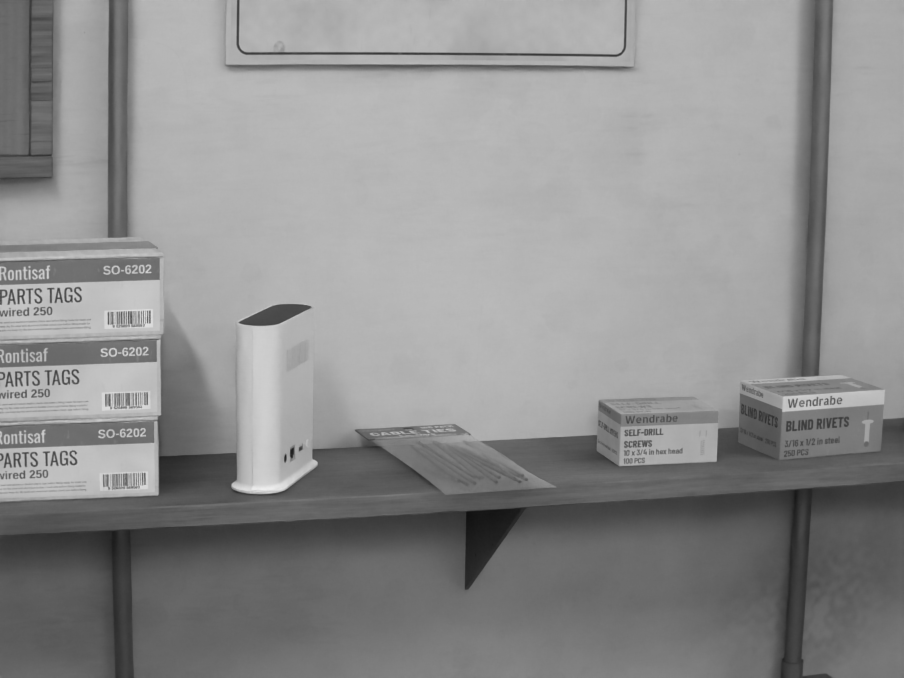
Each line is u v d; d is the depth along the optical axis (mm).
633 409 1921
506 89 1994
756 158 2083
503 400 2047
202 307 1943
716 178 2074
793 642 2165
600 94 2023
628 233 2056
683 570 2137
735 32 2053
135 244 1787
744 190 2085
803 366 2119
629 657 2136
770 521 2158
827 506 2175
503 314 2032
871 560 2203
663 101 2043
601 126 2028
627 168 2044
